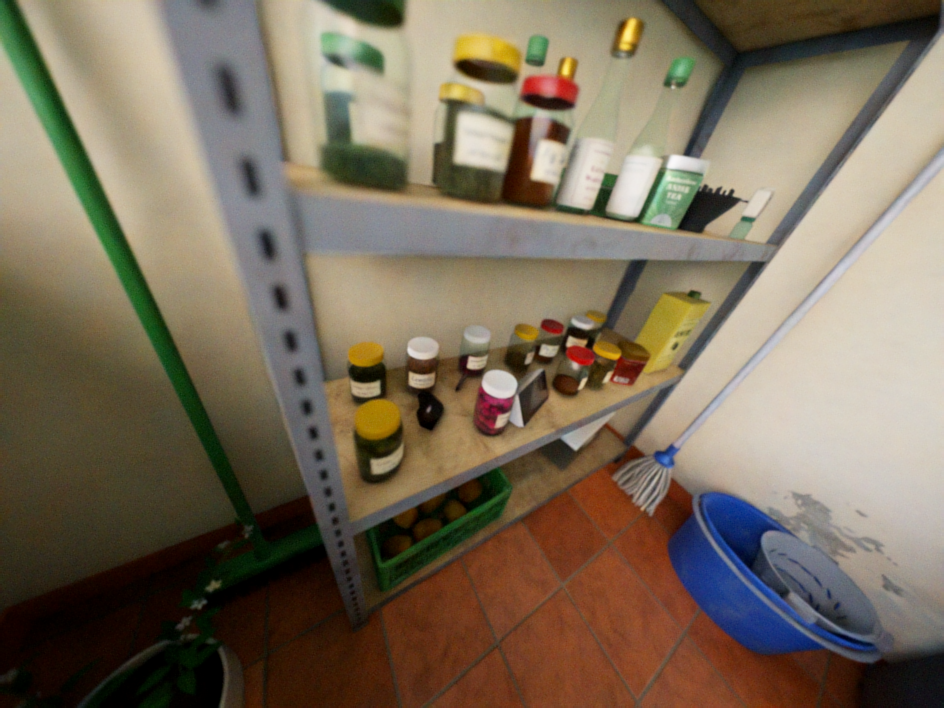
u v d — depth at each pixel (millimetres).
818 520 800
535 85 301
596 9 530
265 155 153
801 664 760
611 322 1197
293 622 676
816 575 742
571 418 674
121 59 311
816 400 768
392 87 200
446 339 800
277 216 170
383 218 203
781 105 740
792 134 731
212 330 496
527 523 966
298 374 233
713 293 927
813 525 810
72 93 307
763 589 676
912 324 627
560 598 799
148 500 607
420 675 637
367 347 572
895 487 680
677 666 717
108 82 315
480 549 874
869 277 665
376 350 568
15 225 335
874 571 728
